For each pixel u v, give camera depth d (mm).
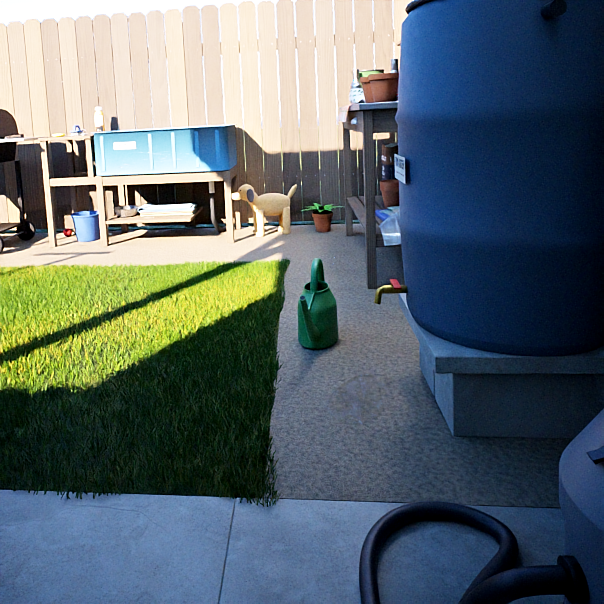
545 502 1182
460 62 1312
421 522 1145
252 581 1023
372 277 2651
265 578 1028
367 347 2005
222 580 1032
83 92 4379
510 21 1246
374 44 4065
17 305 2708
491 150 1287
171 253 3600
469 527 1124
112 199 4453
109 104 4365
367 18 4049
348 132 3736
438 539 1097
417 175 1451
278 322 2296
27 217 4561
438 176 1384
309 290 2163
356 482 1279
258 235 3943
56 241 3999
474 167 1313
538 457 1333
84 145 4429
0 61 4435
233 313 2378
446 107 1345
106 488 1307
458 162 1336
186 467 1369
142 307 2576
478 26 1280
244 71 4204
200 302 2554
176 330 2270
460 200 1344
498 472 1287
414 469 1314
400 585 996
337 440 1447
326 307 2010
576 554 719
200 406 1630
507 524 1127
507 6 1247
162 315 2455
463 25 1303
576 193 1255
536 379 1392
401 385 1716
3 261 3636
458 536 1102
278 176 4265
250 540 1122
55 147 4461
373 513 1178
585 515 680
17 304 2723
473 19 1287
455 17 1316
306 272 2998
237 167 4202
